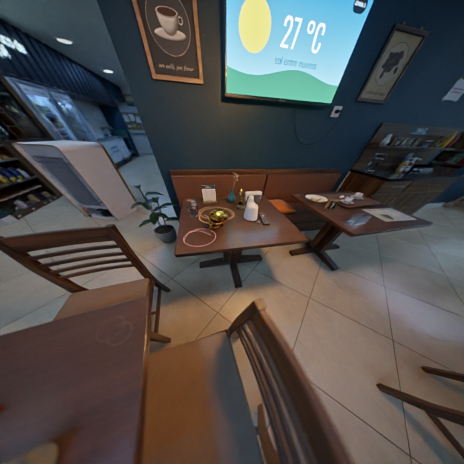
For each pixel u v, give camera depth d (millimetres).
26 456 230
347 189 1893
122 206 2136
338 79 1071
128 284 820
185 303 1151
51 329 411
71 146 1459
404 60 1112
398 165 1911
